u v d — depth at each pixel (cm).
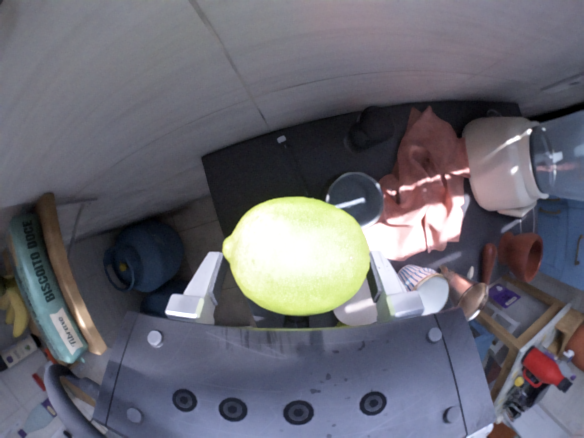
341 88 22.0
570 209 34.4
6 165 6.4
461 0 5.0
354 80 20.1
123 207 52.5
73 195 22.5
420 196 30.8
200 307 8.6
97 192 28.1
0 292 11.1
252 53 12.0
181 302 8.6
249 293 9.5
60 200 20.8
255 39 10.4
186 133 23.0
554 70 8.7
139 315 7.1
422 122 30.2
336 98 25.2
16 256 10.9
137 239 94.0
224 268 11.7
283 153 33.9
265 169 34.5
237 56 11.9
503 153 20.6
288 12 8.3
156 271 97.4
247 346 6.4
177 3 5.3
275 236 8.7
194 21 7.0
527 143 15.6
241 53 11.6
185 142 25.8
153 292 105.1
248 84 16.6
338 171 33.8
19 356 23.5
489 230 32.8
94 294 82.0
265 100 21.2
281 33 10.3
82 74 6.1
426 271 28.4
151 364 5.5
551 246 47.9
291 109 26.1
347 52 13.9
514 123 17.8
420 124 30.3
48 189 15.2
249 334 6.8
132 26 5.3
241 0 6.5
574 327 31.6
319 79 18.7
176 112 16.9
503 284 117.6
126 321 6.8
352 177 31.4
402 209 33.6
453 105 29.9
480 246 33.4
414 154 30.5
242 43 10.5
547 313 52.2
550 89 13.4
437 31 9.3
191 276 131.7
